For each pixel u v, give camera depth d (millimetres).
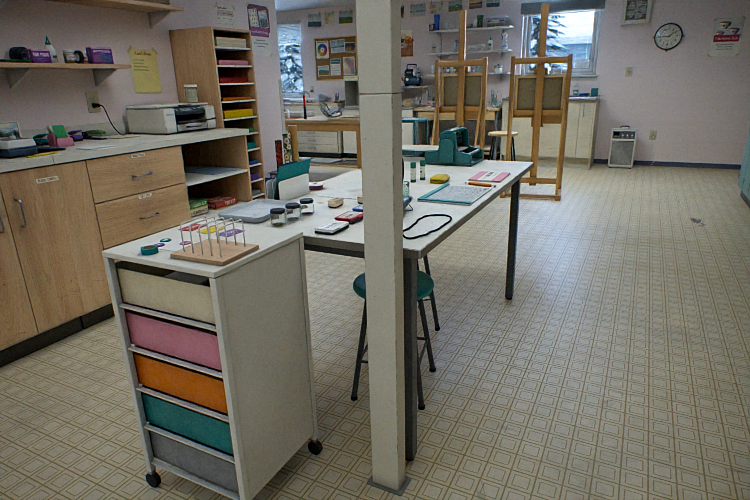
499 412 1906
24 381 2197
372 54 1176
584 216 4490
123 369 2268
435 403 1969
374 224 1308
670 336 2417
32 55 2665
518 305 2788
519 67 7205
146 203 2819
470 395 2012
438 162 2661
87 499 1557
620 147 6608
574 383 2071
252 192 3988
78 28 3013
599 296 2872
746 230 3972
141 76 3422
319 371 2209
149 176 2815
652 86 6549
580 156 6642
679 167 6645
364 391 2058
